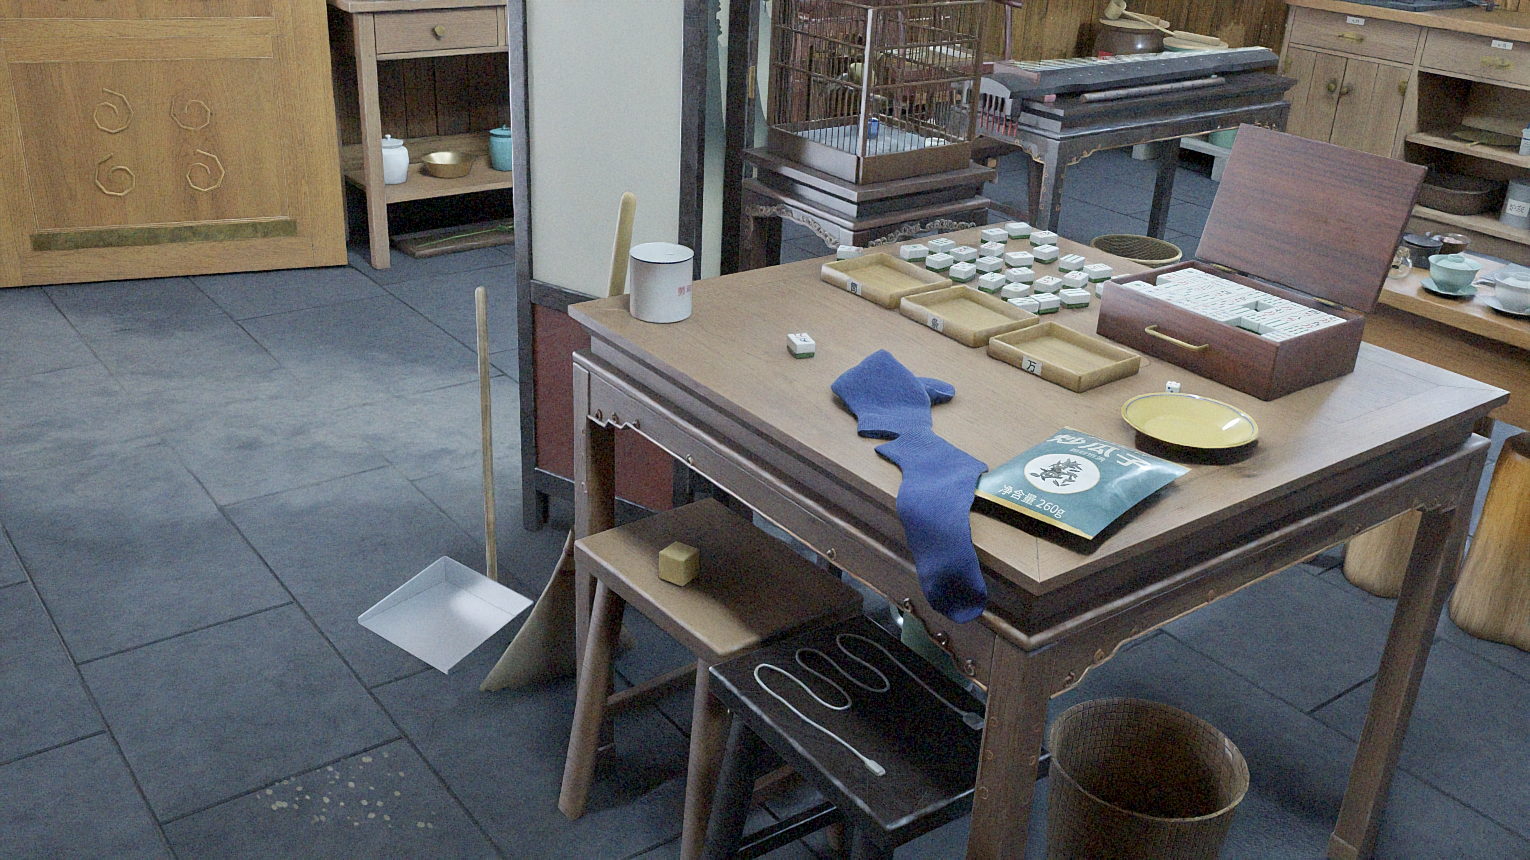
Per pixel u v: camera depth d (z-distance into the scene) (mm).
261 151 4098
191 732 2227
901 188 2238
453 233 4673
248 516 2873
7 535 2764
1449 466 1736
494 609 2590
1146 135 3889
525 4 2429
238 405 3364
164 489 2961
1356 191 1783
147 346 3675
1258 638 2627
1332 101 5342
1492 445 3494
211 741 2209
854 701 1621
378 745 2223
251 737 2223
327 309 3984
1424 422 1658
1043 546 1339
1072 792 1800
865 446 1525
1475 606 2656
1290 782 2243
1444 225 5131
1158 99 3855
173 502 2911
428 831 2046
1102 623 1380
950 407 1634
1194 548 1469
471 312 4018
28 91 3820
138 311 3903
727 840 1727
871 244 2249
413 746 2226
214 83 3978
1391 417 1667
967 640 1385
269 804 2083
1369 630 2672
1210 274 1932
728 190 2572
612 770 2190
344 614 2558
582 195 2505
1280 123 4254
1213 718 2390
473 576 2614
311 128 4121
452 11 4161
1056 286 2016
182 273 4158
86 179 3962
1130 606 1395
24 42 3767
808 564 1904
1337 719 2405
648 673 2433
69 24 3787
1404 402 1712
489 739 2246
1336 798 2212
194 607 2555
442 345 3775
